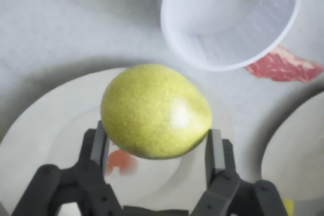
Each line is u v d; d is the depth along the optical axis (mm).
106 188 238
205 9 488
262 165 631
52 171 250
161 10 417
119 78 263
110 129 261
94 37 481
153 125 252
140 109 250
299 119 610
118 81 261
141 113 250
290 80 567
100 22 473
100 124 289
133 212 235
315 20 539
